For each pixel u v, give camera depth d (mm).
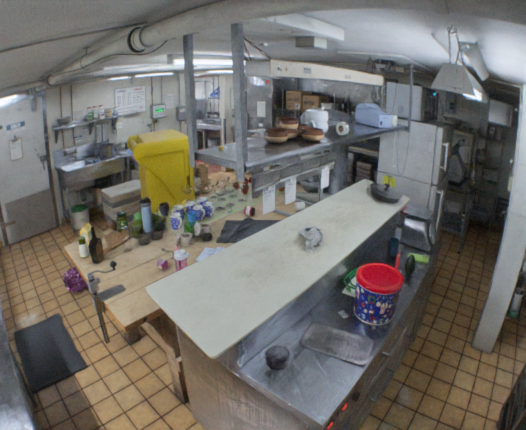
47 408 1796
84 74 2440
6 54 961
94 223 4914
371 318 1497
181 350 1609
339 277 1826
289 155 1357
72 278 3126
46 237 4395
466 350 2398
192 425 1932
